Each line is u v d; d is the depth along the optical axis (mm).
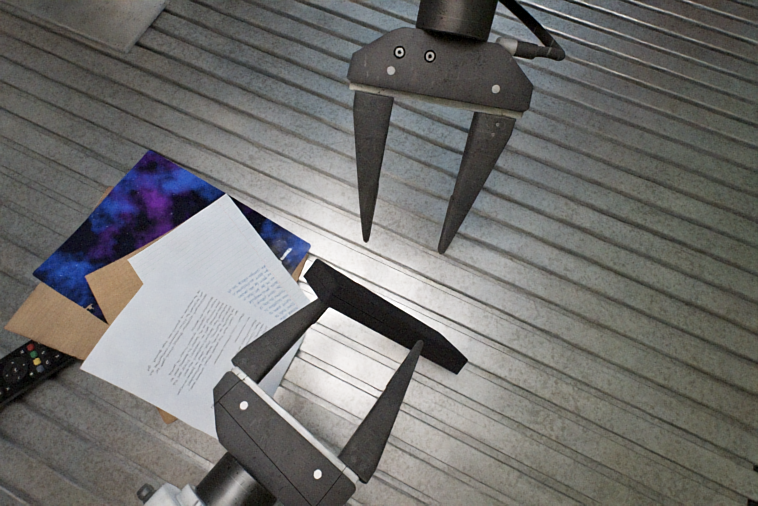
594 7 656
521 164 566
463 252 527
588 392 474
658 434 459
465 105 296
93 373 459
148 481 449
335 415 468
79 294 489
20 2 653
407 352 489
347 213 558
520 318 501
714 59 620
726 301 505
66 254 518
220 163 570
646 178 567
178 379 471
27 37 642
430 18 261
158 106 600
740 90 602
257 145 592
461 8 252
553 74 621
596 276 516
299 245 527
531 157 578
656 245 528
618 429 461
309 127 587
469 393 474
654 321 510
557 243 530
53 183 562
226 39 638
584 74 613
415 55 275
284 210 548
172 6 660
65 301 485
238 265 515
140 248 520
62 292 490
